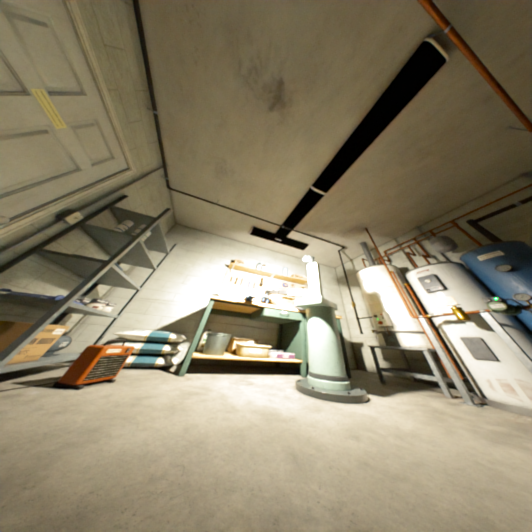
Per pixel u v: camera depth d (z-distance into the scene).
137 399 0.710
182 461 0.379
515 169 1.622
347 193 2.014
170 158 1.778
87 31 0.800
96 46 0.855
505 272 1.267
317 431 0.563
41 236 0.962
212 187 2.079
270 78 1.187
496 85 1.005
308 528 0.261
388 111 1.253
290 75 1.166
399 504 0.315
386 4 0.902
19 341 0.714
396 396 1.106
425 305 1.636
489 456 0.498
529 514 0.316
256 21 0.980
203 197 2.238
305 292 1.686
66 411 0.561
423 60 1.025
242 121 1.431
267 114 1.375
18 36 0.629
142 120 1.315
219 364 1.812
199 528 0.249
